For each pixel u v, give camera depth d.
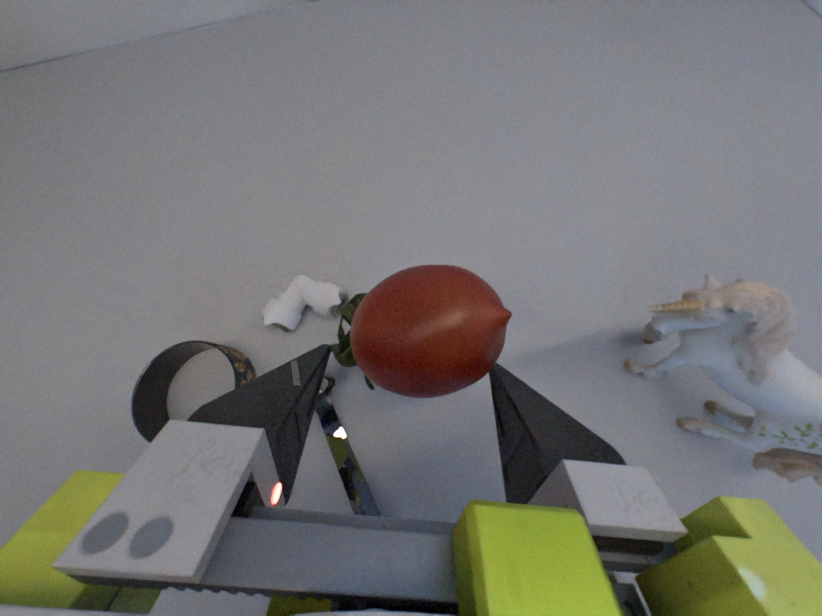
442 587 0.053
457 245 0.232
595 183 0.248
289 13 0.315
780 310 0.117
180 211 0.244
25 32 0.275
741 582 0.053
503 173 0.252
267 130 0.268
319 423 0.195
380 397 0.199
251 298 0.221
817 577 0.055
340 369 0.205
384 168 0.255
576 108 0.273
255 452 0.067
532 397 0.112
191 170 0.256
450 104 0.276
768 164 0.253
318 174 0.253
